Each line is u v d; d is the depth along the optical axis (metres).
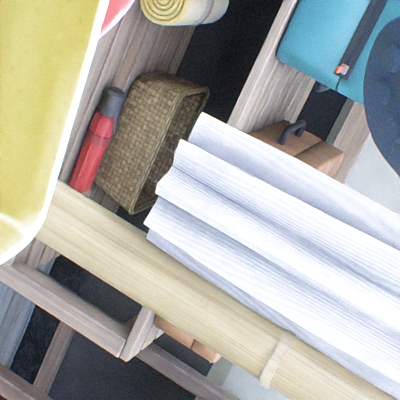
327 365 0.686
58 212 0.741
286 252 0.657
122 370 2.448
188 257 0.719
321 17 1.533
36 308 2.539
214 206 0.676
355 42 1.518
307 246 0.665
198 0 1.741
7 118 0.338
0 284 2.255
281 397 2.293
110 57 1.764
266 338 0.695
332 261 0.659
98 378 2.486
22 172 0.346
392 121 0.098
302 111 2.111
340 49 1.531
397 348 0.651
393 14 1.488
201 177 0.686
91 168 1.853
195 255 0.693
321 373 0.683
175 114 2.065
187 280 0.716
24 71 0.327
